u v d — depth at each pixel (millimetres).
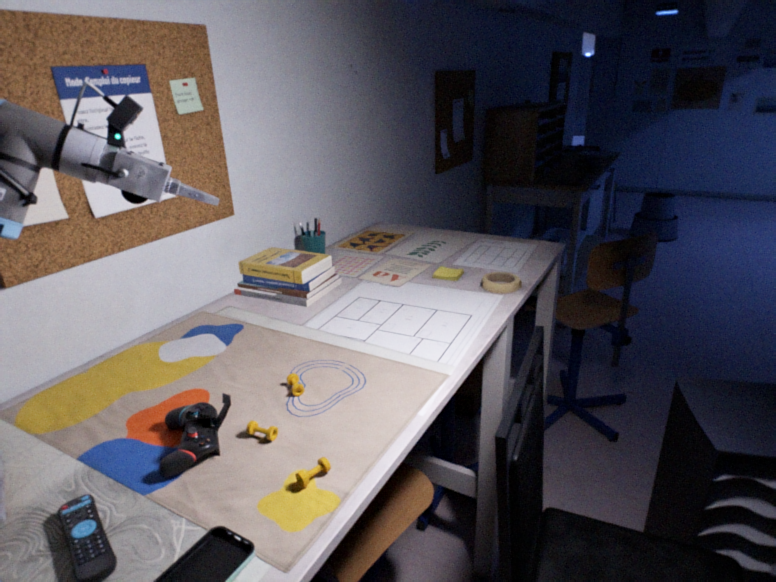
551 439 2317
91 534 690
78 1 1031
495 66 3119
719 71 5907
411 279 1557
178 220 1298
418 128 2386
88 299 1151
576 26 4255
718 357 2912
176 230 1297
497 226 3681
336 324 1291
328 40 1723
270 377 1070
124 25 1098
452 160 2733
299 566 655
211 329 1288
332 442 873
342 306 1391
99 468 834
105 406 994
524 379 996
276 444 873
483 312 1326
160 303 1318
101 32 1059
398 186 2311
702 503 1280
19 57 940
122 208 1150
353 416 938
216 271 1463
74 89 1030
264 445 872
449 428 1938
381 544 1279
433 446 2227
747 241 4773
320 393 1009
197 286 1413
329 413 949
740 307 3495
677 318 3377
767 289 3755
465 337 1204
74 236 1079
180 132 1260
